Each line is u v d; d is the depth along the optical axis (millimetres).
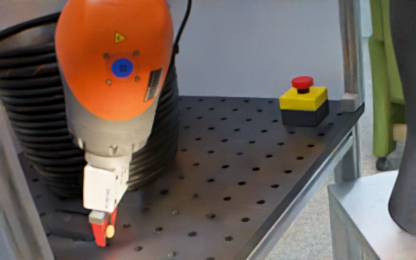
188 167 989
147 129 702
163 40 620
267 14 1140
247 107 1207
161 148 924
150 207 884
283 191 884
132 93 641
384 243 991
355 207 1099
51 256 458
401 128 2556
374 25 2257
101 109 644
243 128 1111
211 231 808
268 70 1209
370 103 3388
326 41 1130
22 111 820
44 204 932
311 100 1054
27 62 762
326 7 1091
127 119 664
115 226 846
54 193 962
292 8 1116
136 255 776
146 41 606
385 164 2625
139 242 803
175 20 1218
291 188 890
